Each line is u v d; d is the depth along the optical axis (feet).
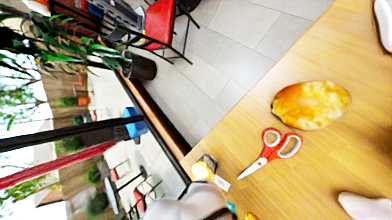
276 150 0.696
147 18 2.829
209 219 0.297
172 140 3.667
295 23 2.062
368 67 0.451
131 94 5.034
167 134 3.771
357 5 0.445
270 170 0.759
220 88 3.283
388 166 0.450
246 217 0.904
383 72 0.430
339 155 0.541
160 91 5.208
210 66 3.386
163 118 4.867
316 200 0.619
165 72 4.790
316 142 0.591
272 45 2.347
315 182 0.613
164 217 0.291
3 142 1.721
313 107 0.455
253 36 2.547
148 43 2.351
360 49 0.458
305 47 0.568
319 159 0.591
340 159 0.540
